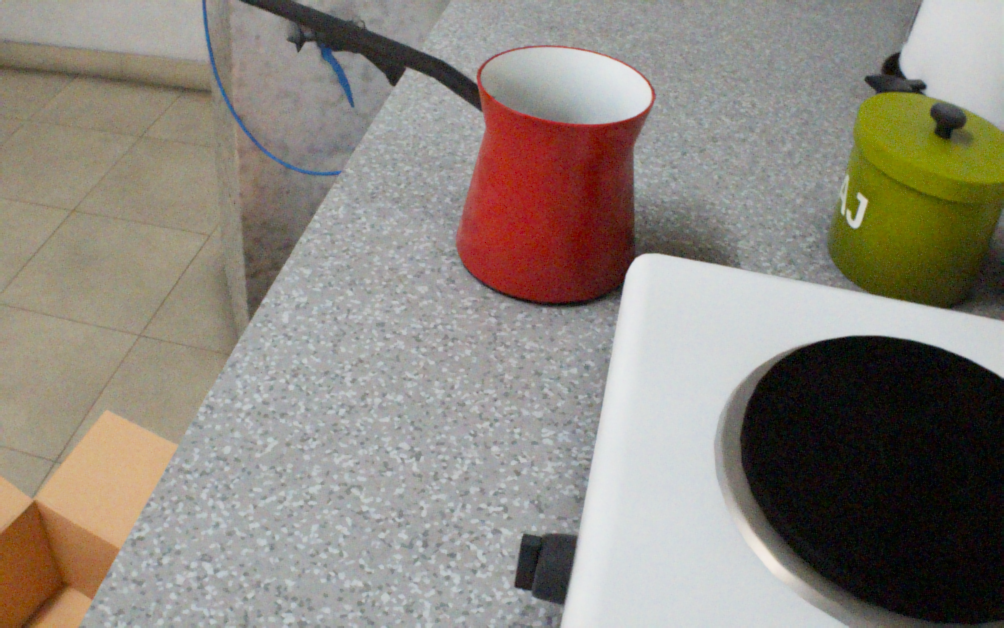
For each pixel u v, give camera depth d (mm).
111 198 2196
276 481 441
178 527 416
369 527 426
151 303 1931
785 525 346
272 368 496
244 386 485
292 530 421
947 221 535
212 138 2418
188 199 2211
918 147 539
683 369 423
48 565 1370
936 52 712
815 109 761
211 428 461
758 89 778
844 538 341
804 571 338
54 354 1797
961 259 552
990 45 674
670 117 727
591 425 483
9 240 2052
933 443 383
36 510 1312
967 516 351
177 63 2571
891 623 322
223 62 1445
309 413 474
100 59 2605
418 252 577
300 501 433
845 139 728
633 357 428
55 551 1363
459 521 432
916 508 353
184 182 2263
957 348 447
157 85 2616
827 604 330
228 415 469
